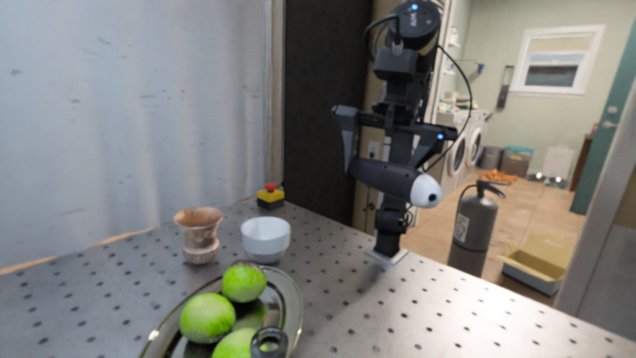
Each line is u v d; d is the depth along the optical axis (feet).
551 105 14.392
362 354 1.610
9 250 2.139
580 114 13.784
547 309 2.023
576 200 10.503
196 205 3.151
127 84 2.406
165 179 2.837
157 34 2.489
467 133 11.683
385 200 2.345
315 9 4.455
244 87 3.259
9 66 1.900
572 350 1.706
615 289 4.212
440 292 2.137
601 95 13.205
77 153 2.267
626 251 4.058
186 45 2.699
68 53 2.101
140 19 2.388
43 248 2.262
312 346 1.643
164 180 2.835
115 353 1.541
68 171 2.241
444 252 7.592
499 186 13.243
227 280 1.832
